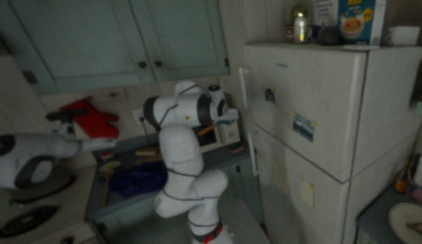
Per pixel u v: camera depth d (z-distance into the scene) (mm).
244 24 1051
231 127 1426
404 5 1034
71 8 850
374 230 829
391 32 743
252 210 1656
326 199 806
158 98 619
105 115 1186
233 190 1457
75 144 710
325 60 591
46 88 873
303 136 800
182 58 1180
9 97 999
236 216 1026
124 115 1324
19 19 777
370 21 673
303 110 753
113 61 990
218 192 768
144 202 1069
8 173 560
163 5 1044
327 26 1027
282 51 749
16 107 1023
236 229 956
